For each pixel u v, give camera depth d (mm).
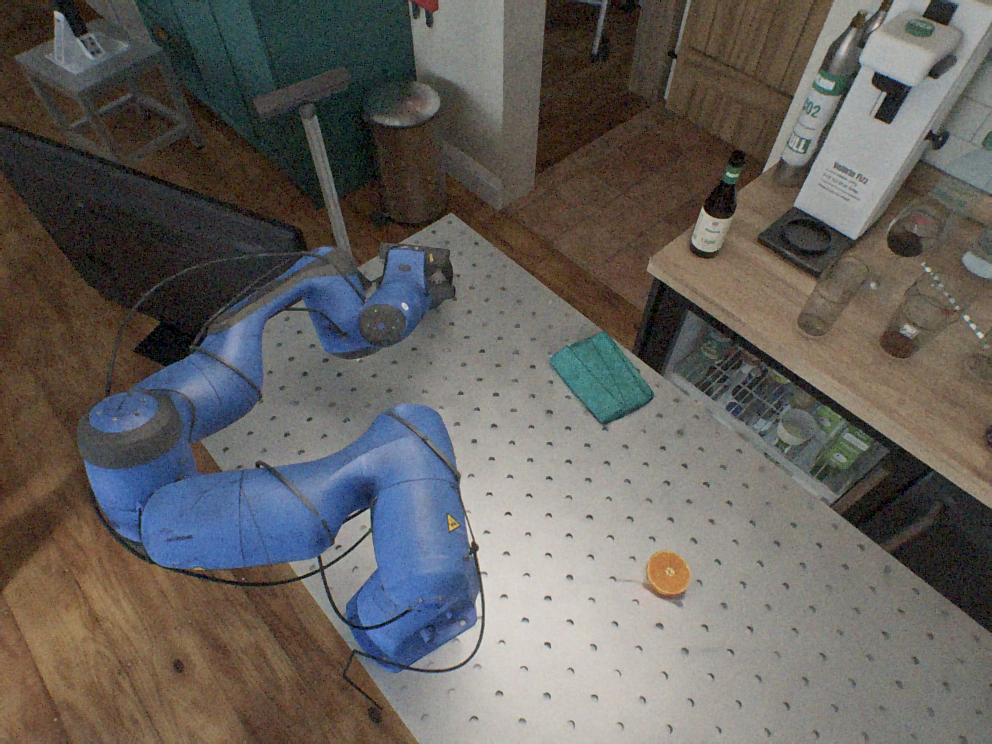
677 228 2656
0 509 1919
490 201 2719
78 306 2392
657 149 2971
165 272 1947
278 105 1007
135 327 2334
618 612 1010
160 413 694
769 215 1340
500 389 1257
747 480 1144
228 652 1688
